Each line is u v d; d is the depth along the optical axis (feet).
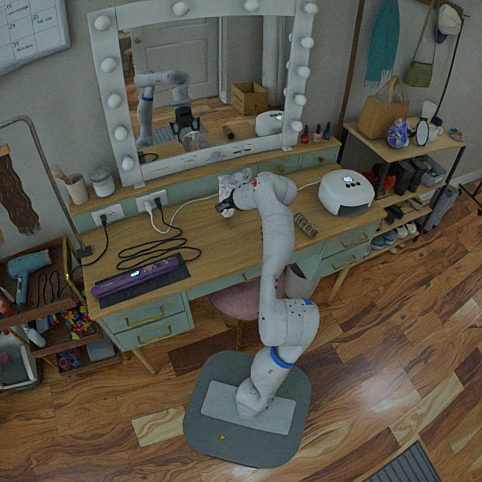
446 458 3.472
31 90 2.343
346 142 4.944
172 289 2.978
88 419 4.066
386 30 3.254
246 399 2.692
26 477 3.077
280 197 2.294
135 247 3.299
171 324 3.518
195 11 2.270
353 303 5.712
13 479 2.965
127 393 4.464
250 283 4.205
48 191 3.289
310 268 4.170
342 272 4.840
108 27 1.960
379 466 3.616
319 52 3.444
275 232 2.070
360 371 4.796
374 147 4.015
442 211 6.640
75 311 3.911
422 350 4.974
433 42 3.842
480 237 6.996
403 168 4.571
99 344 4.527
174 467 3.702
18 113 2.431
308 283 5.164
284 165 4.085
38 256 3.250
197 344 5.140
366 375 4.739
